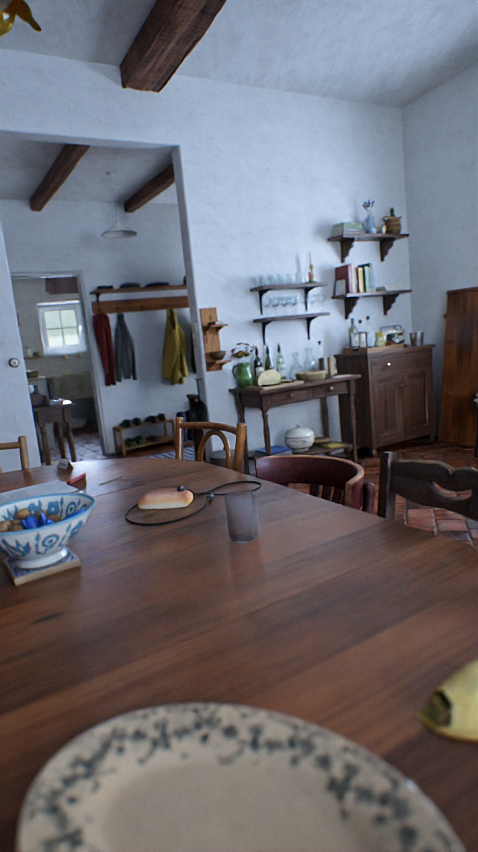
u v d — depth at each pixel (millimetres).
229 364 4446
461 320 4839
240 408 4436
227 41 3657
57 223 5712
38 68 3536
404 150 5139
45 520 1027
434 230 5002
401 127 5108
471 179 4599
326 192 4757
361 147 4899
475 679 614
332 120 4715
